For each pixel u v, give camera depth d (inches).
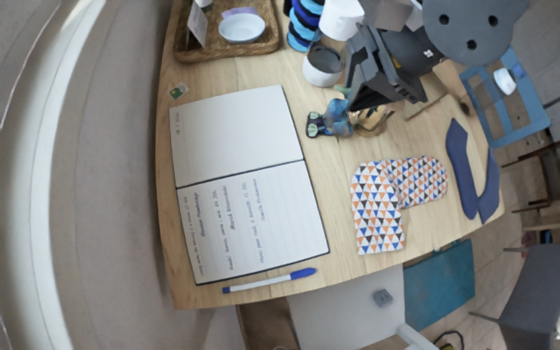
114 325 6.39
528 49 58.37
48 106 4.38
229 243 12.08
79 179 6.43
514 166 54.53
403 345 38.71
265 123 13.79
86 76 5.58
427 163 14.64
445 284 41.12
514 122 60.49
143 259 10.66
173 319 12.11
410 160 14.50
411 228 13.78
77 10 5.46
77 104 5.26
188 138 13.10
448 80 17.68
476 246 45.71
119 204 9.32
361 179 13.69
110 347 5.54
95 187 7.48
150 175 13.62
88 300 5.46
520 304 27.01
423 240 13.69
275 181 13.08
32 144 4.09
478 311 41.77
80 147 6.58
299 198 13.01
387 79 7.31
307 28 13.30
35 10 3.60
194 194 12.44
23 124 4.15
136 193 11.32
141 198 11.87
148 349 8.05
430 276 41.22
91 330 4.18
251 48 14.59
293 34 14.32
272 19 15.46
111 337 5.88
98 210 7.49
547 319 16.92
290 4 15.31
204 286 11.80
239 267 11.86
